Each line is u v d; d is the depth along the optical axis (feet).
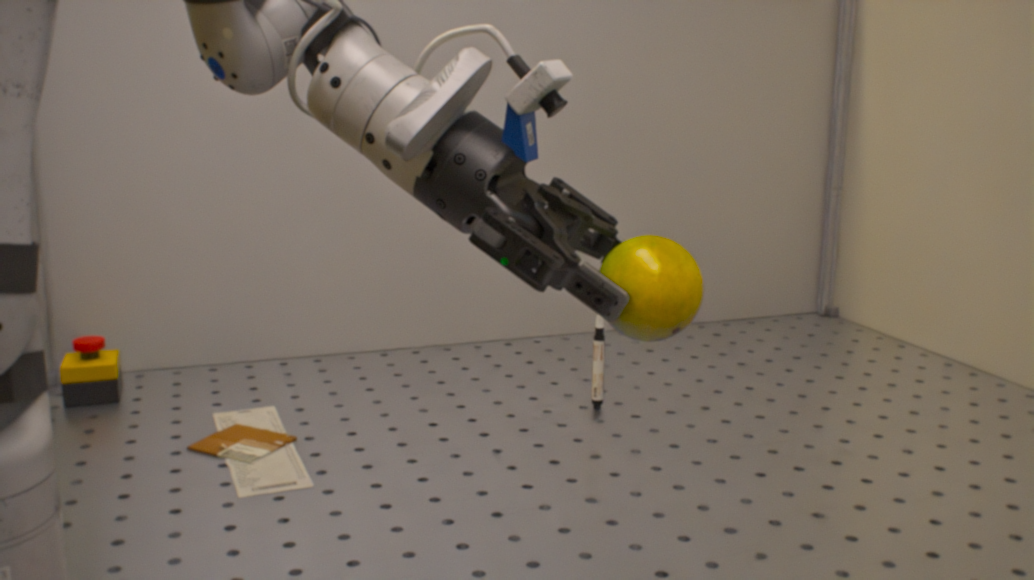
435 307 4.867
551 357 4.731
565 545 2.843
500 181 2.081
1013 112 4.284
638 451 3.577
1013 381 4.383
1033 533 2.924
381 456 3.490
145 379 4.325
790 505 3.118
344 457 3.477
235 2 2.065
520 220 2.022
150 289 4.383
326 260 4.629
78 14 4.044
